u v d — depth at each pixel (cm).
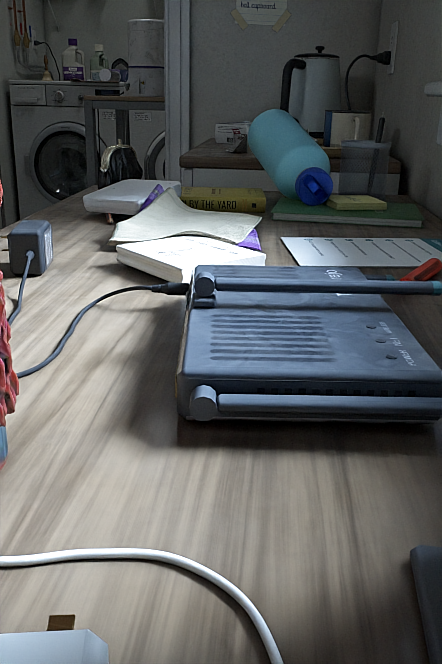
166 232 74.7
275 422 34.2
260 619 20.9
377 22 176.2
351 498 27.9
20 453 30.8
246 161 128.4
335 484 28.8
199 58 183.2
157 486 28.4
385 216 88.7
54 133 376.2
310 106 163.8
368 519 26.5
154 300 54.2
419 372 32.6
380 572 23.5
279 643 20.4
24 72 404.4
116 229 73.7
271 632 20.8
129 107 246.2
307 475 29.5
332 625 21.1
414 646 20.4
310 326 38.6
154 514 26.5
